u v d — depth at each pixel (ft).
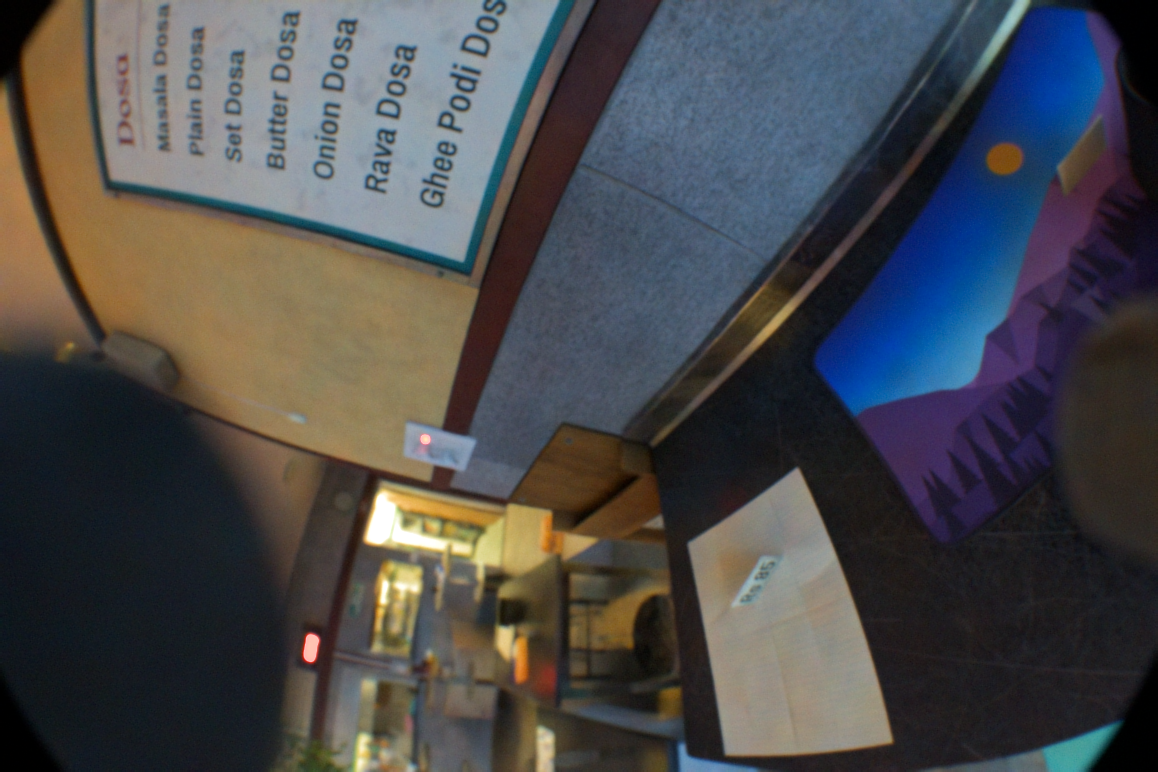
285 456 10.634
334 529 14.045
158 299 1.305
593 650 6.499
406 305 1.494
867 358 0.982
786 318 1.393
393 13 0.629
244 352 1.665
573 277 1.395
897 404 0.846
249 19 0.512
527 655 4.235
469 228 1.184
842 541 0.899
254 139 0.822
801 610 0.932
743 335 1.511
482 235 1.208
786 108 0.864
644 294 1.454
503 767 8.854
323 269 1.323
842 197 1.002
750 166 1.033
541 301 1.481
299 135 0.854
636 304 1.492
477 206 1.124
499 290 1.417
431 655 8.117
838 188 0.996
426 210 1.122
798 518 1.086
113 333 1.362
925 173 0.799
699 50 0.766
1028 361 0.480
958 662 0.426
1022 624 0.325
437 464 2.455
